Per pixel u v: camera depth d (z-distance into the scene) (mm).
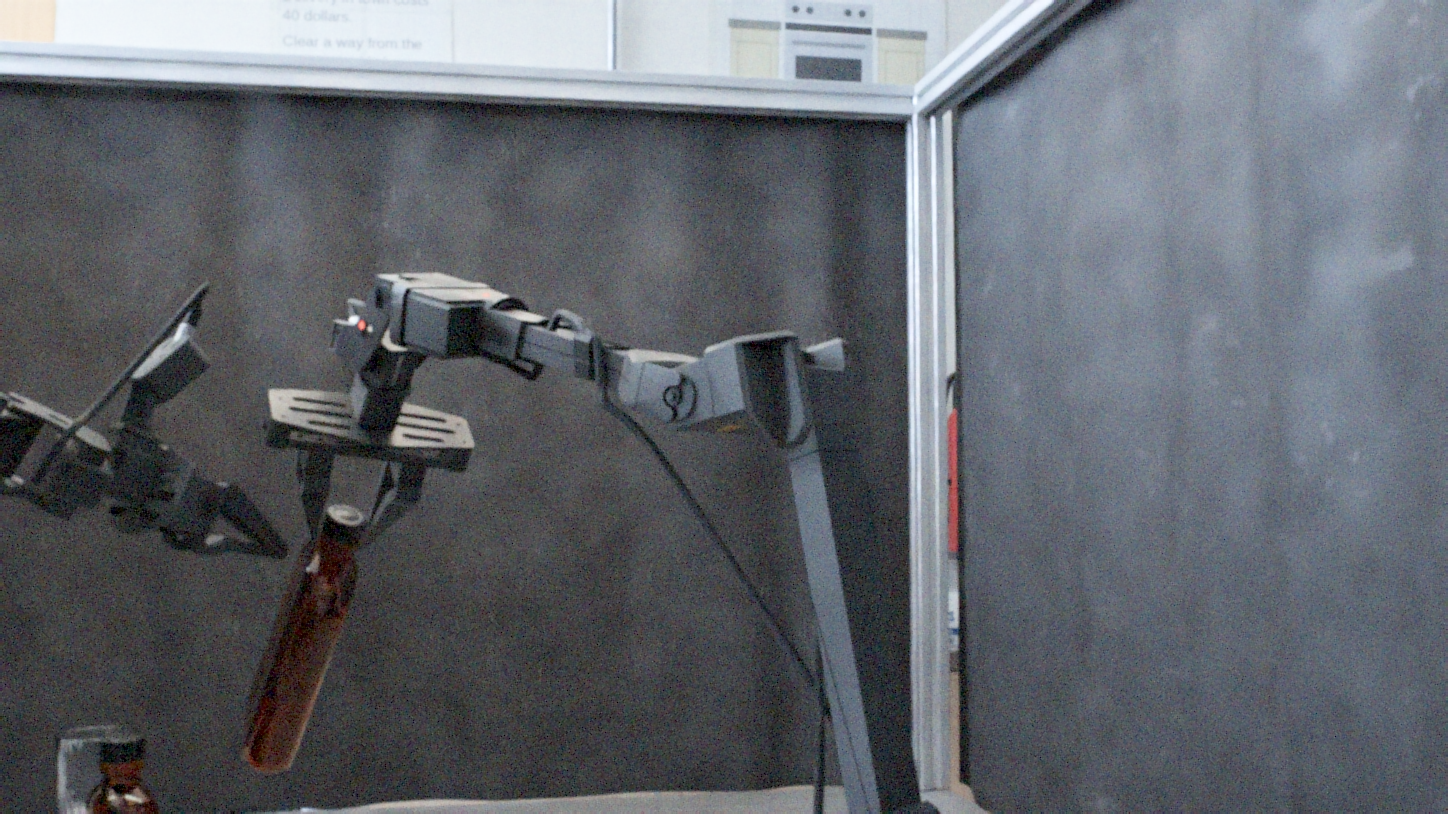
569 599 1794
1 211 1688
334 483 1739
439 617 1771
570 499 1803
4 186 1690
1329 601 1043
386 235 1782
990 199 1731
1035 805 1617
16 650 1663
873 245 1901
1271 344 1120
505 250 1800
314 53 2499
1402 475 985
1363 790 1014
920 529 1826
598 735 1795
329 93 1741
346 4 2512
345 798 1719
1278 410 1102
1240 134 1180
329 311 1751
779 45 2632
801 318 1867
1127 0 1391
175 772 1699
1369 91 1019
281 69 1715
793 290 1869
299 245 1748
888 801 720
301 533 1731
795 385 751
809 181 1875
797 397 750
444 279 983
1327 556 1046
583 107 1831
